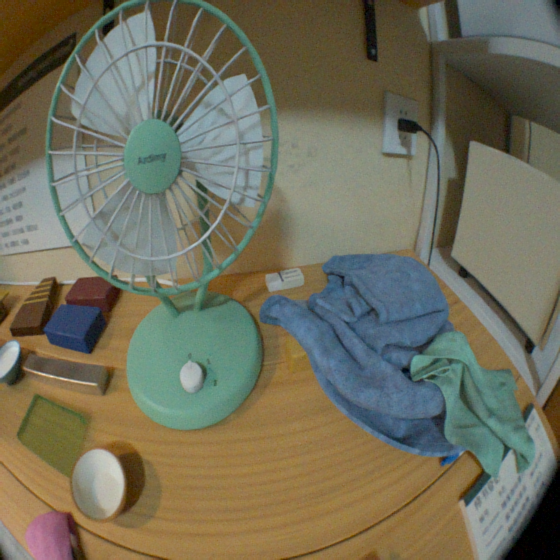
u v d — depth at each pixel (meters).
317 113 0.303
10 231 0.288
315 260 0.386
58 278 0.345
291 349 0.209
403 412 0.127
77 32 0.208
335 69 0.282
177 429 0.166
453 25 0.240
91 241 0.145
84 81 0.116
